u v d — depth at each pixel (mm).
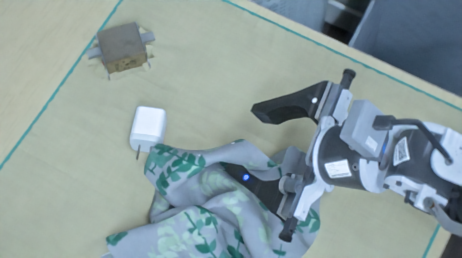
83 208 919
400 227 904
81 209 919
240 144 875
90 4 1029
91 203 921
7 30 1015
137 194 924
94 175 935
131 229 857
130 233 851
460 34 1625
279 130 953
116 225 910
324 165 754
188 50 999
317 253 894
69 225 911
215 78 983
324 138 759
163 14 1020
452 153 689
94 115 965
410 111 961
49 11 1025
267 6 2035
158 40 1005
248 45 1000
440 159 685
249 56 994
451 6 1569
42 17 1022
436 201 689
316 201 878
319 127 773
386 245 896
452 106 963
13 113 969
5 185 932
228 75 984
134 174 934
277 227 875
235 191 849
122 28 977
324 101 801
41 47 1005
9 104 974
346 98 800
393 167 706
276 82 979
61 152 947
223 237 853
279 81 979
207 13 1019
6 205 922
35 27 1016
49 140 953
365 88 974
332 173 751
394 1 1637
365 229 904
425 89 973
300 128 954
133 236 848
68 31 1013
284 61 990
